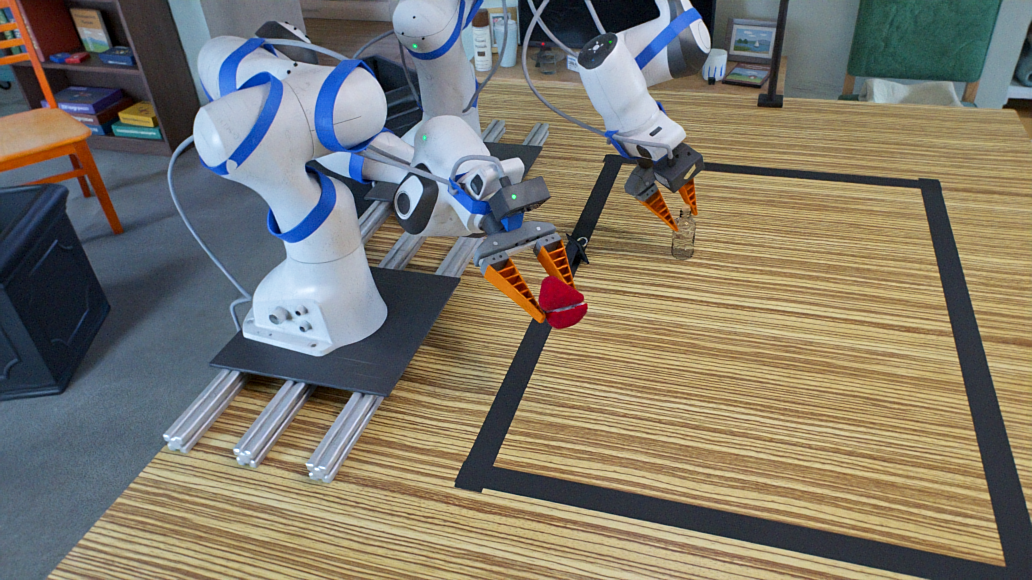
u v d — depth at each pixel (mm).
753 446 1010
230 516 962
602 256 1397
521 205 986
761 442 1015
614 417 1066
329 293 1124
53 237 2436
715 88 2669
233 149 952
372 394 1083
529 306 1008
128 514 973
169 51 3645
